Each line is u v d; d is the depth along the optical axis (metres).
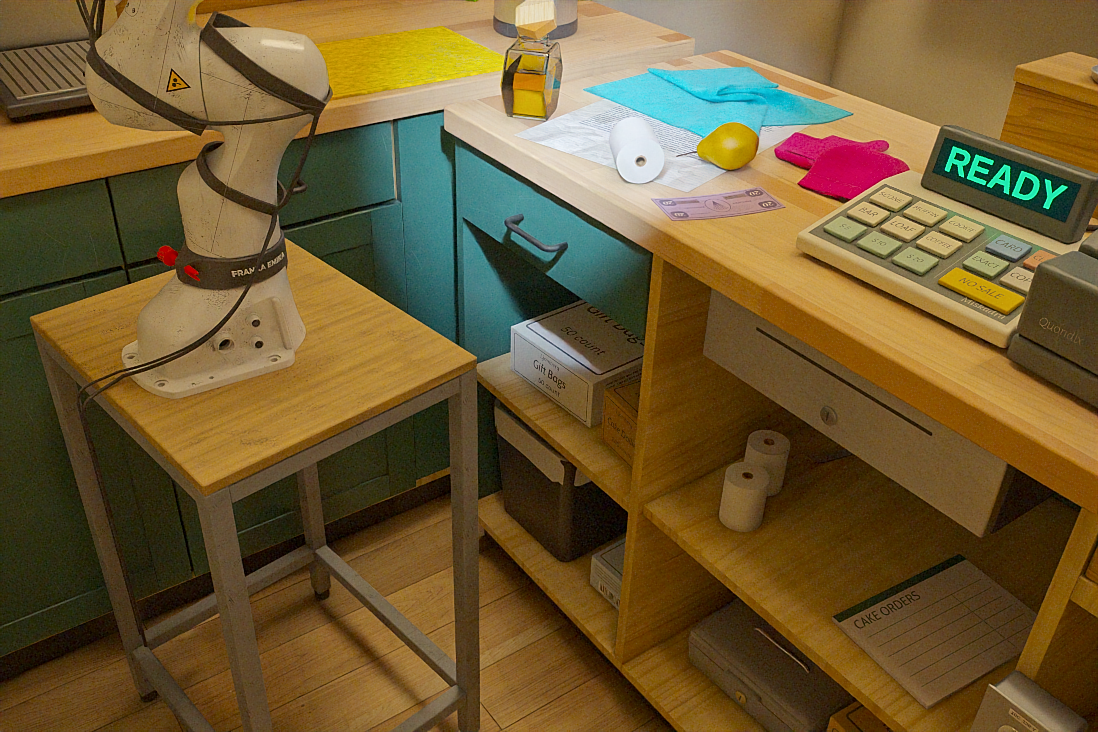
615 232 1.338
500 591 1.981
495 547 2.082
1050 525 1.494
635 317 1.358
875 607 1.339
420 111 1.652
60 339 1.297
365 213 1.699
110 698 1.747
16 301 1.430
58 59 1.602
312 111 1.124
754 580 1.384
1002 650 1.284
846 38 3.094
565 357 1.707
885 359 1.009
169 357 1.197
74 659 1.814
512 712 1.746
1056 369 0.950
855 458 1.614
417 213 1.766
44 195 1.386
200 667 1.807
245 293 1.179
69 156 1.368
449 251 1.846
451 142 1.739
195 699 1.750
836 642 1.296
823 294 1.105
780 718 1.541
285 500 1.891
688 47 1.929
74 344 1.288
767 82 1.678
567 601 1.804
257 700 1.269
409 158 1.705
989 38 2.723
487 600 1.960
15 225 1.382
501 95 1.623
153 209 1.484
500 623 1.913
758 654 1.610
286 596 1.954
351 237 1.705
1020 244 1.088
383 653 1.845
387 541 2.088
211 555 1.136
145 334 1.216
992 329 1.009
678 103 1.605
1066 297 0.921
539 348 1.736
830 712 1.528
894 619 1.322
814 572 1.400
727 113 1.556
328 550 1.871
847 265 1.127
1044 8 2.580
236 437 1.138
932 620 1.323
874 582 1.387
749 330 1.179
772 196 1.308
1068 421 0.920
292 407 1.189
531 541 1.929
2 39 1.632
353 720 1.724
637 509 1.505
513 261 1.785
